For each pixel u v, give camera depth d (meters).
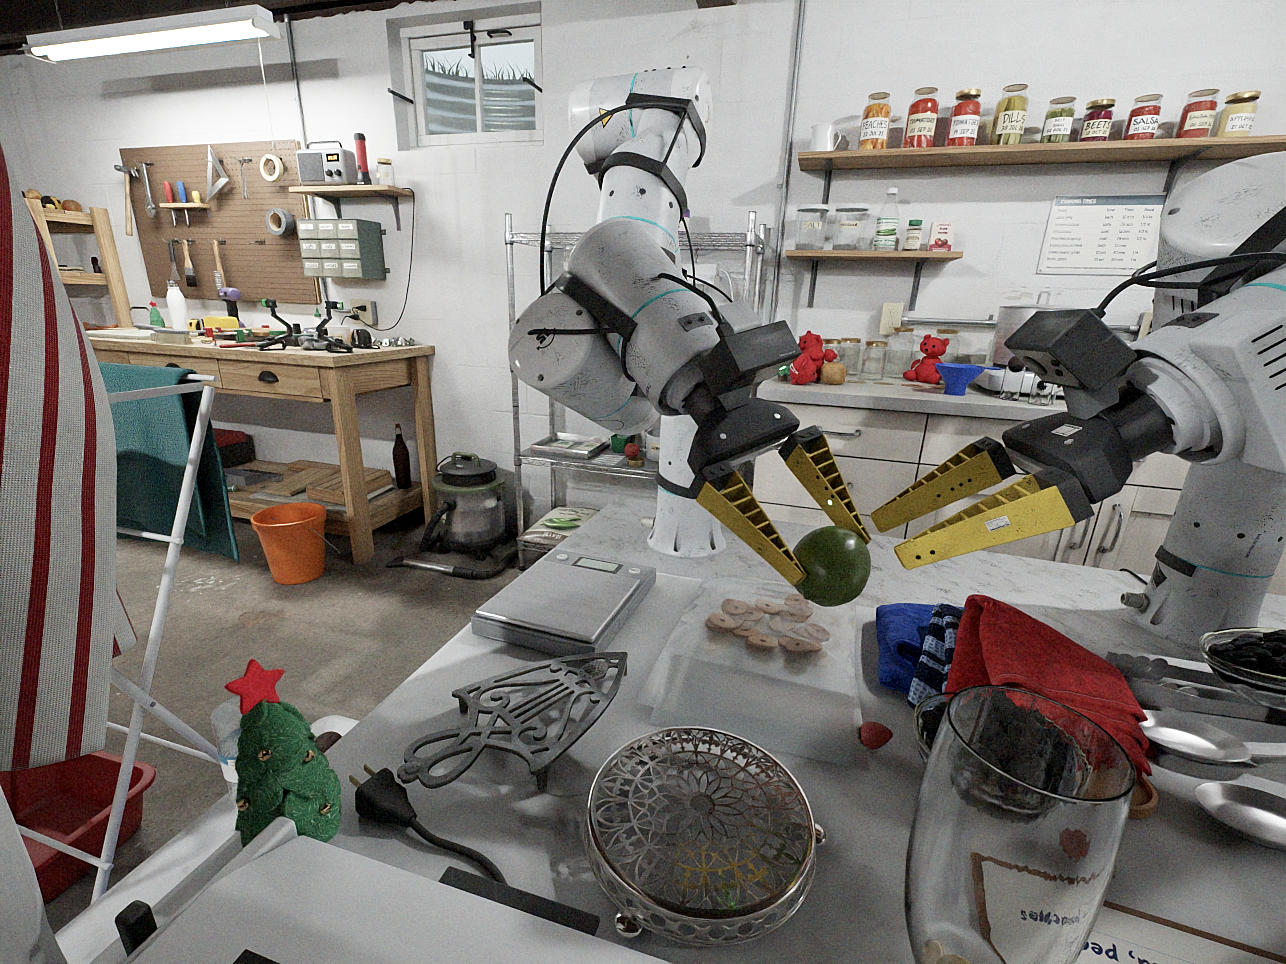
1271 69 1.666
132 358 2.533
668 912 0.357
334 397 2.272
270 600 2.205
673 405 0.554
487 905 0.321
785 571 0.456
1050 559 1.675
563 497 2.772
